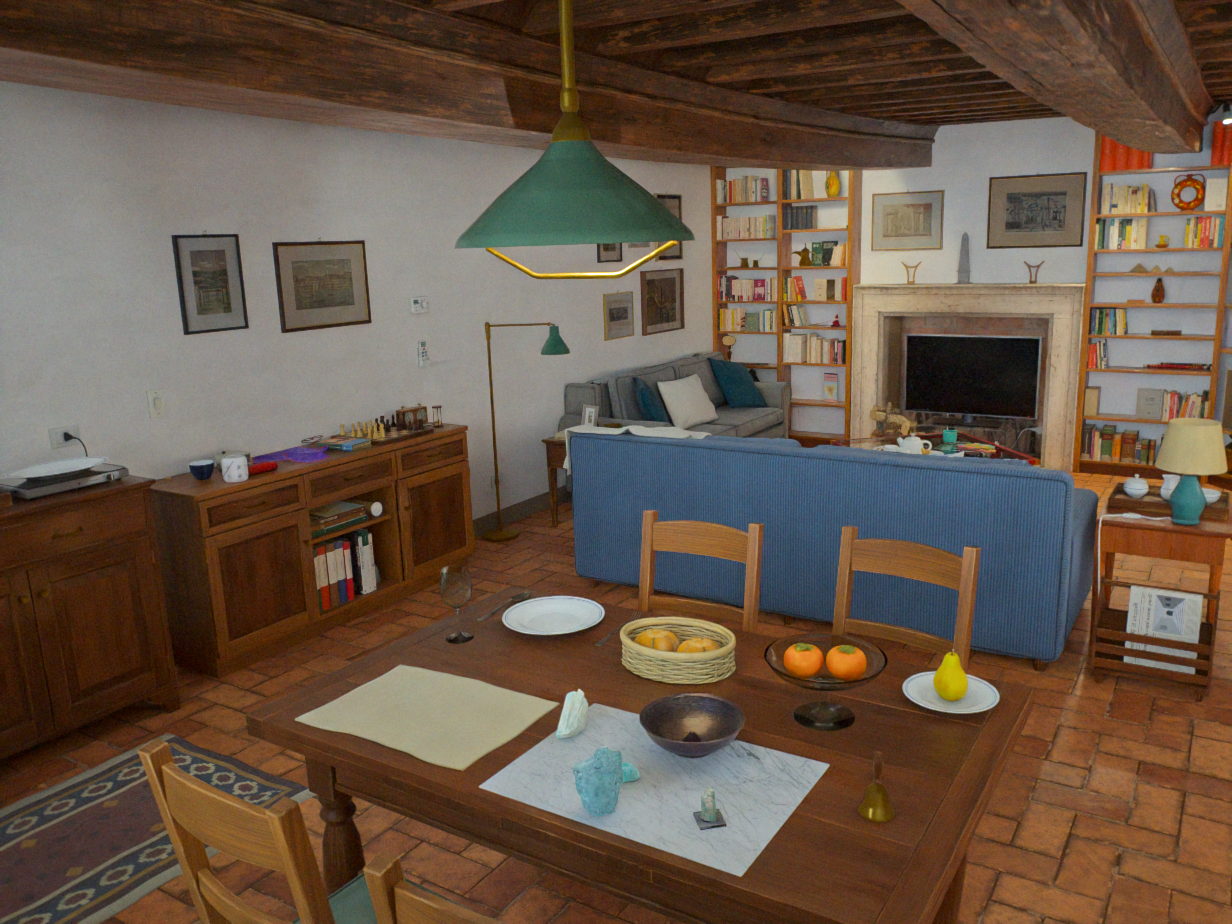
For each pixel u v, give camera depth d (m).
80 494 3.415
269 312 4.570
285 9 2.428
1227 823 2.850
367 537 4.719
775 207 8.052
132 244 3.978
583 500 4.866
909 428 7.559
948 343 7.269
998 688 2.064
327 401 4.910
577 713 1.920
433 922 1.234
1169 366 6.726
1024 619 3.822
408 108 2.820
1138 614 3.700
